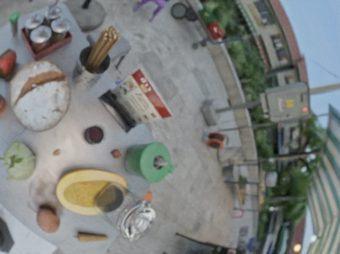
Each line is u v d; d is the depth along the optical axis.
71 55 0.345
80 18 0.689
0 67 0.122
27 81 0.191
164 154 0.446
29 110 0.200
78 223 0.284
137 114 0.420
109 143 0.429
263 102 1.426
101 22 0.875
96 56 0.280
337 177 0.731
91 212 0.282
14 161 0.151
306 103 1.008
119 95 0.398
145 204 0.269
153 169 0.401
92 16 0.767
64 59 0.326
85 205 0.271
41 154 0.257
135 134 0.513
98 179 0.313
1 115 0.165
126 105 0.416
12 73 0.187
